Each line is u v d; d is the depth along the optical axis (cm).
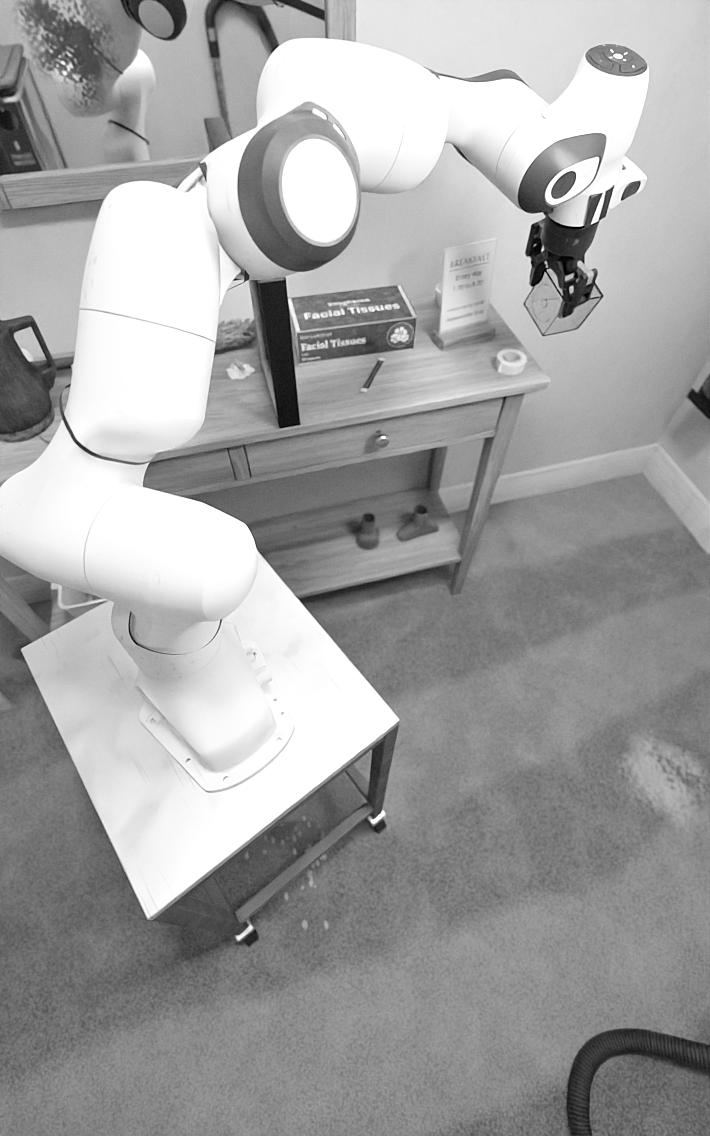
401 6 84.6
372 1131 102.3
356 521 162.1
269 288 77.1
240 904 123.3
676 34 97.0
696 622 164.4
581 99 61.5
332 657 81.5
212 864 65.8
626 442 186.9
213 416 99.3
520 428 167.4
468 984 114.8
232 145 44.2
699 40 98.7
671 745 143.3
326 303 107.9
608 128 63.8
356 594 170.8
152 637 54.6
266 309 79.4
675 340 155.4
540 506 191.3
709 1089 105.4
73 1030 110.9
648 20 94.3
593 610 167.0
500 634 162.4
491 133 66.3
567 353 148.7
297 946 118.8
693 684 153.0
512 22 89.7
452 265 101.3
